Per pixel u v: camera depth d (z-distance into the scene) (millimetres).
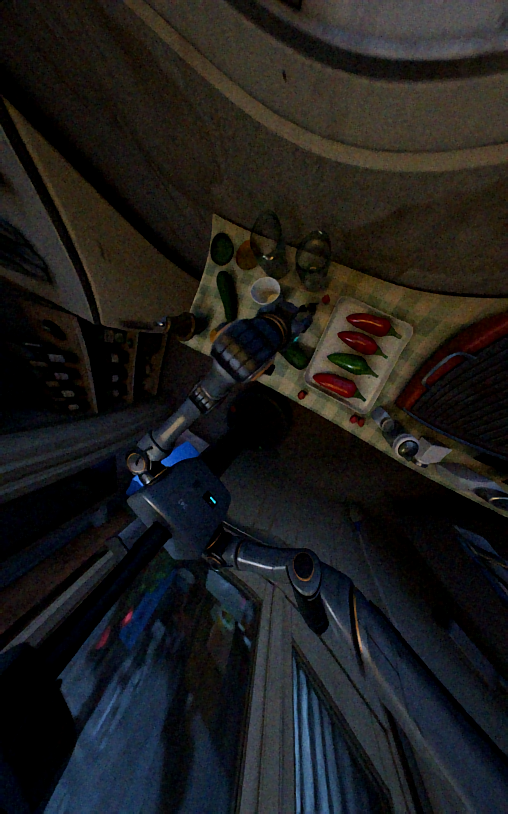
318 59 220
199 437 1878
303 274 406
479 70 197
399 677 255
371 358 423
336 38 211
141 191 591
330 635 815
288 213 325
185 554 411
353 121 229
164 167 435
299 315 453
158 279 886
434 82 204
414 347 375
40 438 951
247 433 1279
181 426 450
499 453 343
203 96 289
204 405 445
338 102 227
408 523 1062
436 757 235
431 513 1327
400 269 326
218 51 261
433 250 284
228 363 185
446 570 887
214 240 435
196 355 1577
